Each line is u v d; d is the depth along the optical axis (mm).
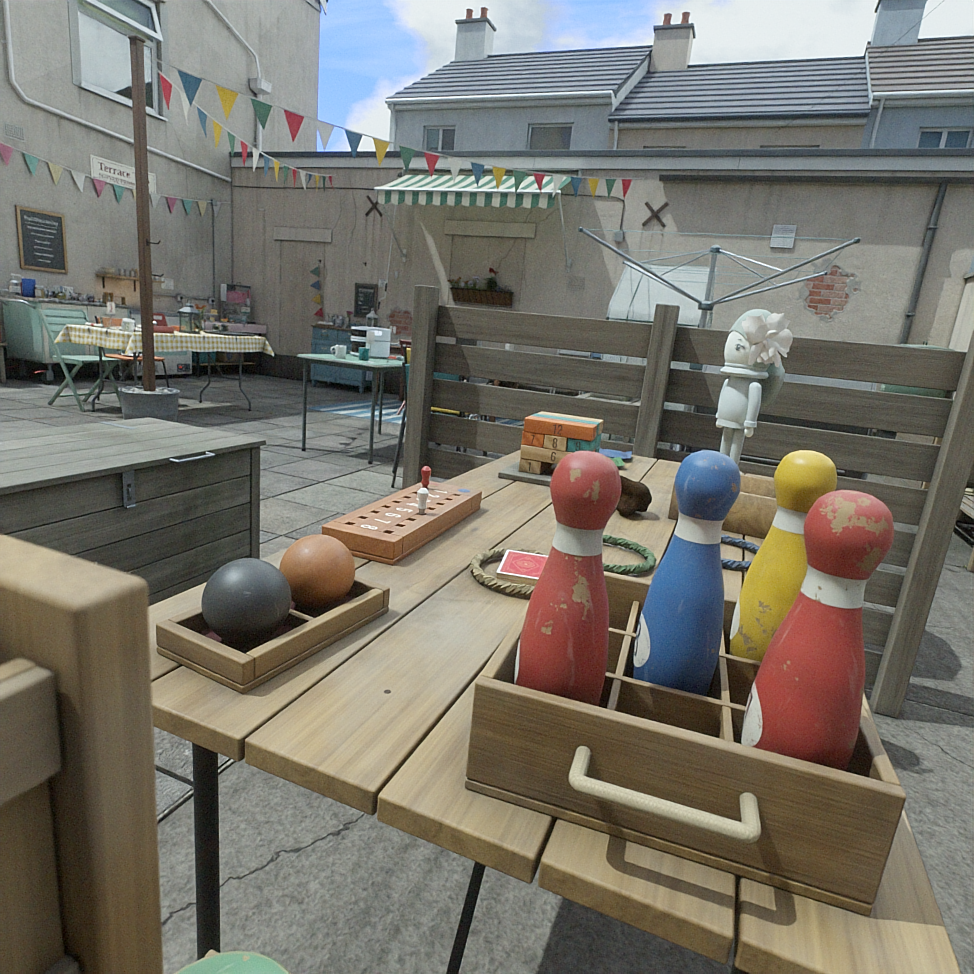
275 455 4610
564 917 1177
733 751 373
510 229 7945
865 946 350
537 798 422
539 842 400
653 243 7372
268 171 9115
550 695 411
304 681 548
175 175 8490
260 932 1093
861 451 1912
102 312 7200
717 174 6987
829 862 369
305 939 1089
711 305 3998
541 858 389
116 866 187
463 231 8179
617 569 858
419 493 929
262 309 9626
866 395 1878
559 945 1122
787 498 513
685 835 394
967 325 6062
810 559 378
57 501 1629
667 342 1991
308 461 4528
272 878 1197
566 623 412
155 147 8149
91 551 1745
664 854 400
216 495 2141
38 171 6918
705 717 463
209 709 497
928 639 2563
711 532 463
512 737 418
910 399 1838
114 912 189
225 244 9482
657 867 389
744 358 1484
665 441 2123
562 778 413
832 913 369
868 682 2032
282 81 9947
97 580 174
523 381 2268
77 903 188
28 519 1569
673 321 1972
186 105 4949
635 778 396
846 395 1897
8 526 1527
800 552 515
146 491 1876
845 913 370
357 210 8708
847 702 371
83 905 187
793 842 373
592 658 420
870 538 351
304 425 4783
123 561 1846
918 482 4768
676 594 468
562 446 1342
